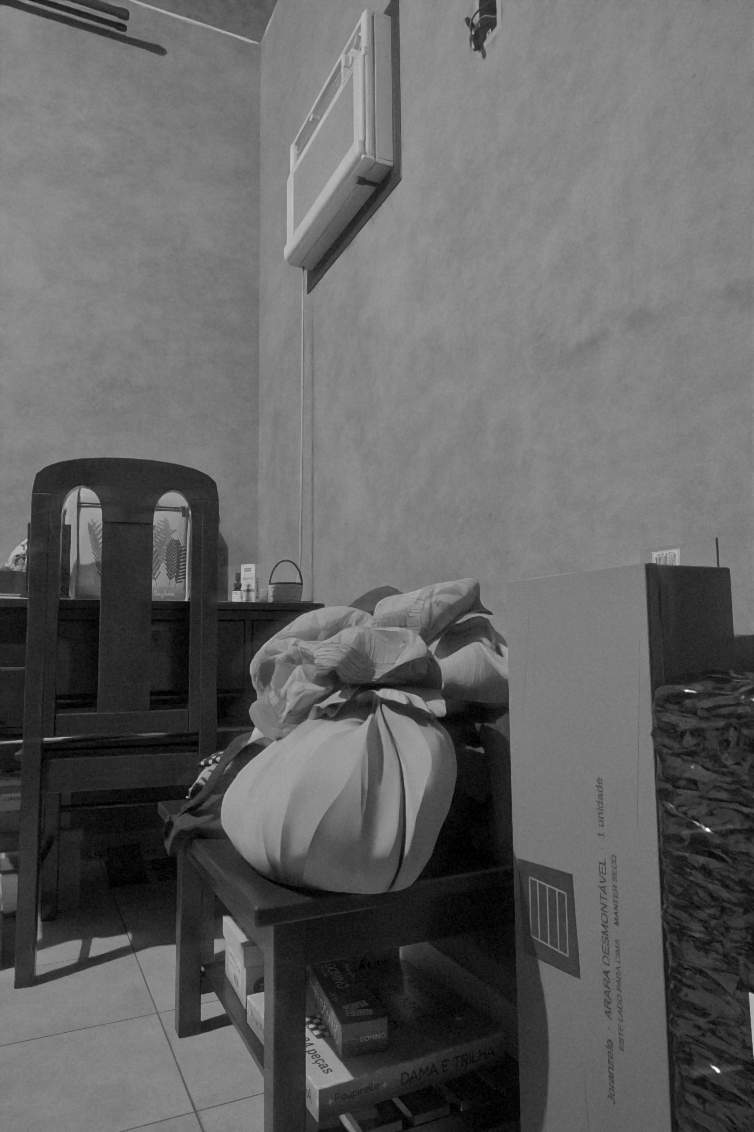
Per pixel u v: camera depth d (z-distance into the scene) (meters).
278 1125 0.813
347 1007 0.990
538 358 1.237
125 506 1.606
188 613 1.733
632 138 1.059
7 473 2.347
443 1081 0.956
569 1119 0.785
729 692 0.614
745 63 0.893
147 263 2.597
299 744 0.918
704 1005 0.624
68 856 1.915
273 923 0.801
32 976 1.468
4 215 2.414
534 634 0.866
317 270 2.198
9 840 1.856
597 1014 0.753
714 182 0.928
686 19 0.977
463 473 1.436
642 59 1.046
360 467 1.878
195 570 1.635
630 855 0.720
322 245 2.104
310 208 2.050
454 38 1.523
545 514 1.207
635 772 0.718
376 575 1.773
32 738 1.509
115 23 2.573
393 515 1.702
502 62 1.362
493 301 1.363
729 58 0.914
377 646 0.992
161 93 2.676
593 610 0.778
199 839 1.081
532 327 1.255
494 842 0.966
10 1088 1.129
